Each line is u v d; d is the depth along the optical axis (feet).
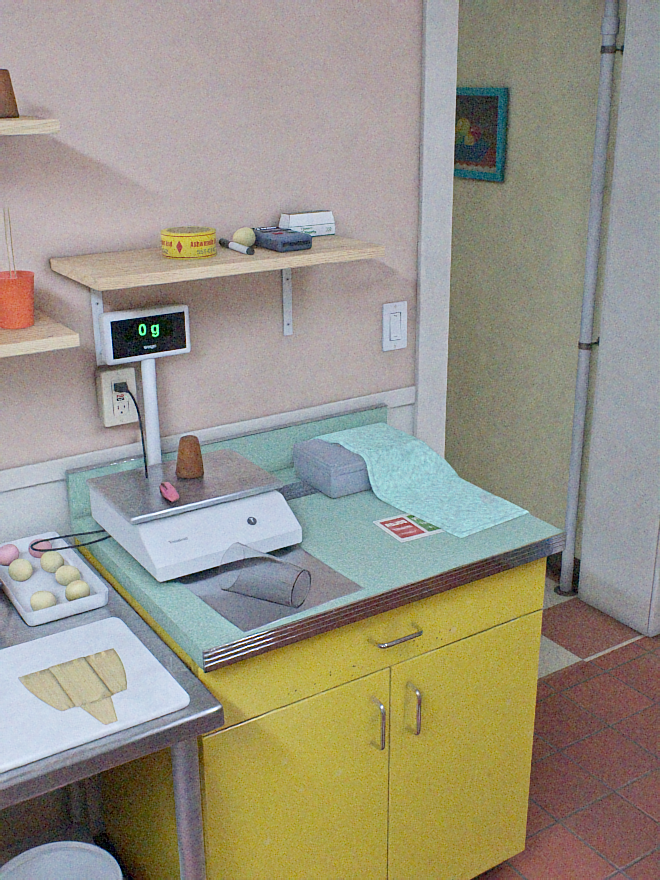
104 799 7.535
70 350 6.486
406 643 6.179
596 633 11.064
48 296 6.306
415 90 7.367
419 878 6.911
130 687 5.019
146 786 6.556
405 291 7.842
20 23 5.763
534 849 7.981
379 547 6.316
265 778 5.852
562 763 8.979
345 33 6.923
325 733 6.016
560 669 10.400
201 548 5.960
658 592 10.800
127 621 5.698
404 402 8.117
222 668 5.448
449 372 13.440
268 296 7.180
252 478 6.491
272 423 7.472
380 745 6.148
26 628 5.630
